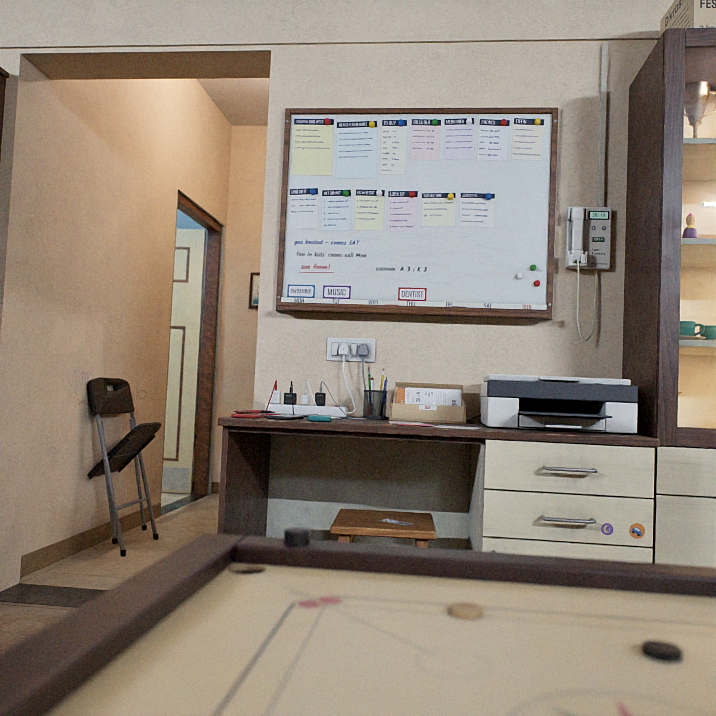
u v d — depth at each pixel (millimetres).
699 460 1974
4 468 2711
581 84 2465
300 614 652
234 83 4787
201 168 4914
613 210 2430
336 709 461
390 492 2455
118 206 3685
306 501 2486
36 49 2706
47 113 2912
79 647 491
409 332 2486
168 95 4287
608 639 620
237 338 5468
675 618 689
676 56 2042
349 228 2517
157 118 4138
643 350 2152
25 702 412
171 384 5370
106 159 3535
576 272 2432
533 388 2031
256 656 546
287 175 2546
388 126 2521
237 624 617
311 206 2537
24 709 410
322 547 836
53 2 2694
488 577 798
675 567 811
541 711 471
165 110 4250
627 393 2001
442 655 565
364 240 2510
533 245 2442
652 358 2059
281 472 2502
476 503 2020
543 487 1873
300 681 503
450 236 2476
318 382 2513
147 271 4078
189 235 5418
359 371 2498
